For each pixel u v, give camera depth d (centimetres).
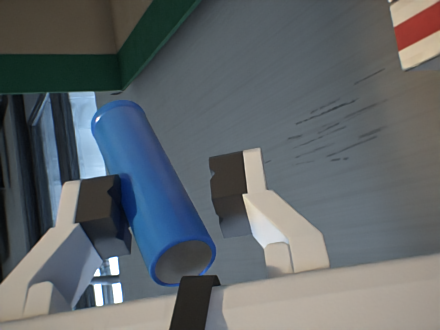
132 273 126.5
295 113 61.9
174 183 15.8
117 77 111.4
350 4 52.3
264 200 14.2
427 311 10.7
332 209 57.5
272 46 64.9
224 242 81.5
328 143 57.1
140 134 17.4
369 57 50.6
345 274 11.5
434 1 23.3
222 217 15.2
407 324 10.6
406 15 24.7
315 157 59.3
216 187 14.8
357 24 51.7
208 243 14.6
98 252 15.9
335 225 57.3
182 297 11.7
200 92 84.2
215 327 11.2
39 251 14.4
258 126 69.5
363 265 11.6
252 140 71.2
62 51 108.1
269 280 11.8
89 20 111.3
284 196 65.6
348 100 53.7
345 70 53.7
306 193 61.4
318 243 12.9
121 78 110.8
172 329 11.1
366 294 11.1
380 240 51.5
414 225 47.6
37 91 104.8
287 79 62.7
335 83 55.2
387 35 48.4
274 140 66.4
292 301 11.2
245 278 76.6
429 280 11.0
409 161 47.4
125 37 106.0
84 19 110.9
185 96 89.6
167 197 15.2
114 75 111.3
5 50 103.9
